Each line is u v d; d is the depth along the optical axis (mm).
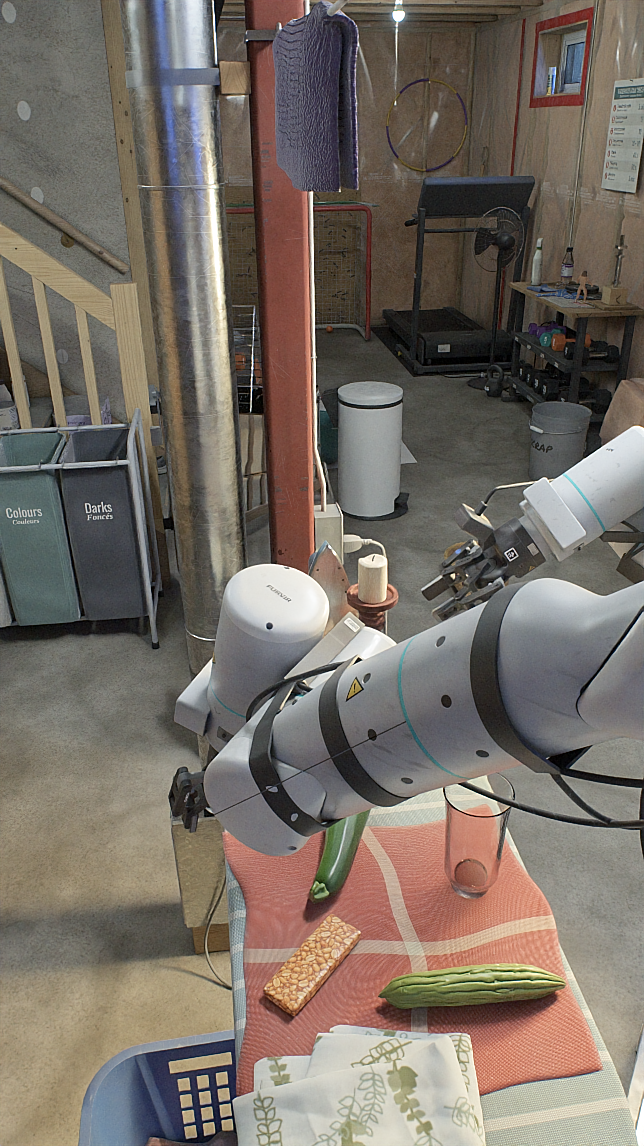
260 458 3242
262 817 634
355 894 977
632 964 1859
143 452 3057
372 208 7325
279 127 966
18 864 2136
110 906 2018
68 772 2443
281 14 1093
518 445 4868
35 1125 1567
